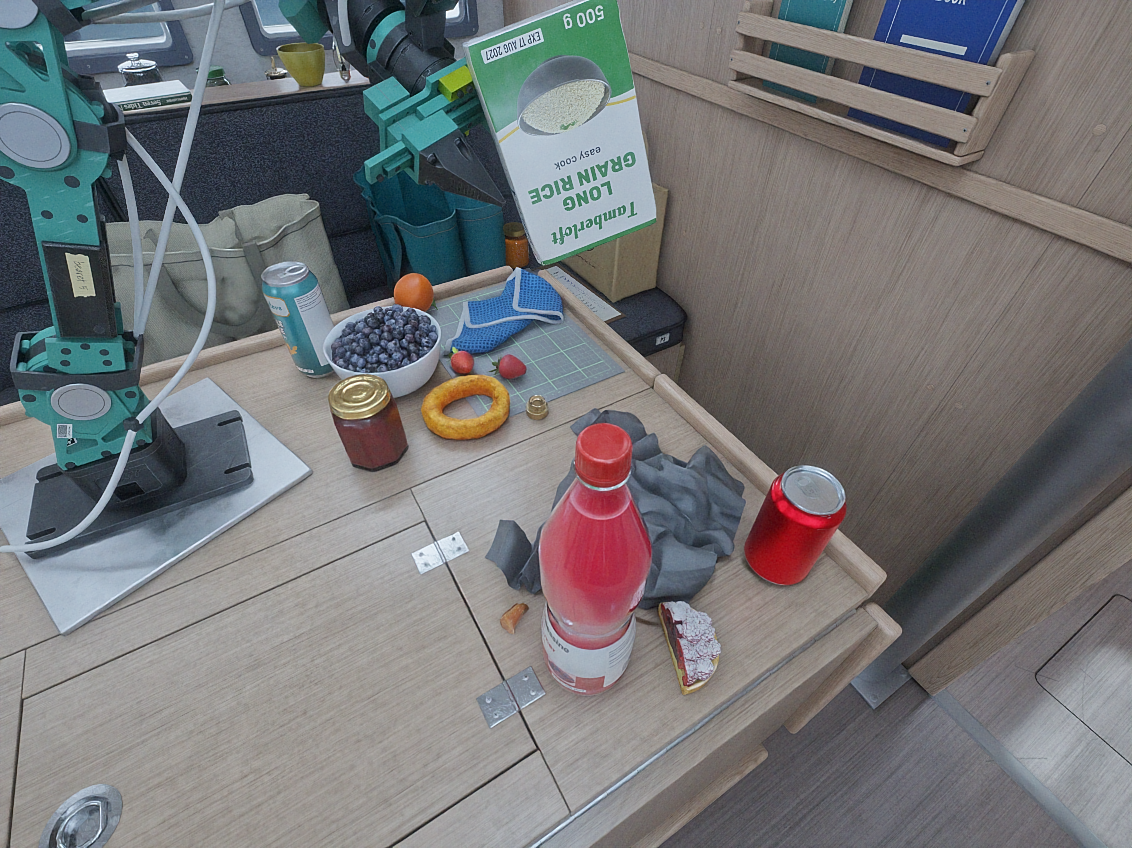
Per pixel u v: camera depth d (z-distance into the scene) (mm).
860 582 544
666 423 704
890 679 1169
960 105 703
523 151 421
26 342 496
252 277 980
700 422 683
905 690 1161
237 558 558
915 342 909
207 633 502
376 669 481
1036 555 864
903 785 1039
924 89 730
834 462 1156
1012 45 667
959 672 1058
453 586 539
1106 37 598
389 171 428
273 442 659
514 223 1450
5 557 555
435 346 696
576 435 687
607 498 322
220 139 1104
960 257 803
